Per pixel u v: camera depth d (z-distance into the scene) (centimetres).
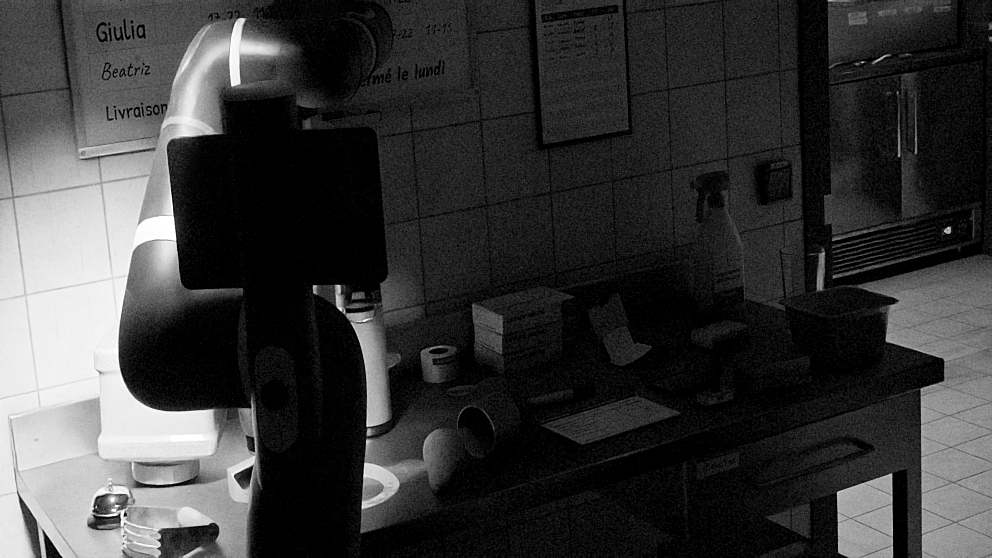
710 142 321.0
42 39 249.7
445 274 293.7
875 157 681.0
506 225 299.0
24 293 254.2
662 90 313.0
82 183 256.4
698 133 319.1
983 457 482.3
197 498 236.7
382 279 170.6
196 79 196.6
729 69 320.7
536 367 287.6
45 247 254.8
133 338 178.9
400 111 283.9
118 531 226.4
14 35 247.4
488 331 288.2
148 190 190.8
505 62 293.6
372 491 233.5
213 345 175.8
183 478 243.0
